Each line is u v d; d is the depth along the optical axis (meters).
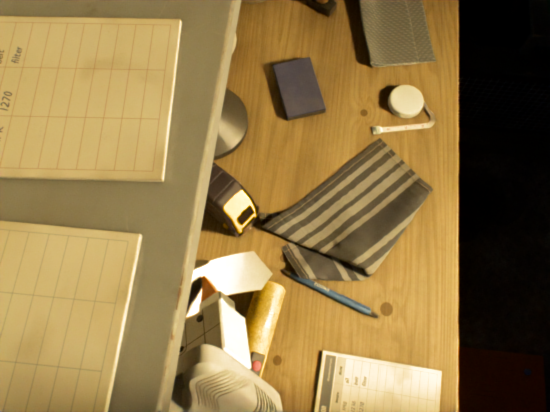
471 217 1.630
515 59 1.334
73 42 0.303
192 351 0.329
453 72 0.787
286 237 0.692
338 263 0.684
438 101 0.771
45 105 0.289
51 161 0.277
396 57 0.793
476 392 1.445
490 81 1.357
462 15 1.409
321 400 0.628
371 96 0.775
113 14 0.315
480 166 1.690
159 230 0.268
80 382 0.239
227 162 0.740
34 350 0.244
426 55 0.796
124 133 0.283
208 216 0.713
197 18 0.313
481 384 1.452
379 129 0.752
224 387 0.328
